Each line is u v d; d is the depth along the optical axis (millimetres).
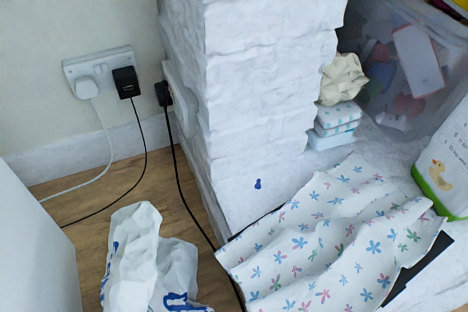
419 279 570
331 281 516
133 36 707
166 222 830
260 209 661
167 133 943
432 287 564
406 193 682
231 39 446
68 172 912
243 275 521
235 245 571
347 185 651
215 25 423
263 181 701
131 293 457
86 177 917
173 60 656
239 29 438
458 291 635
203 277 744
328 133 693
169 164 943
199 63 486
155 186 897
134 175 920
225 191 684
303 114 627
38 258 554
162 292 595
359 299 525
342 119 683
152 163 946
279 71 526
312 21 471
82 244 794
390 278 541
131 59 707
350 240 574
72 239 802
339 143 734
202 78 498
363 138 778
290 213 621
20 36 623
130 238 548
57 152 846
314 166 726
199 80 525
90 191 888
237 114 565
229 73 488
